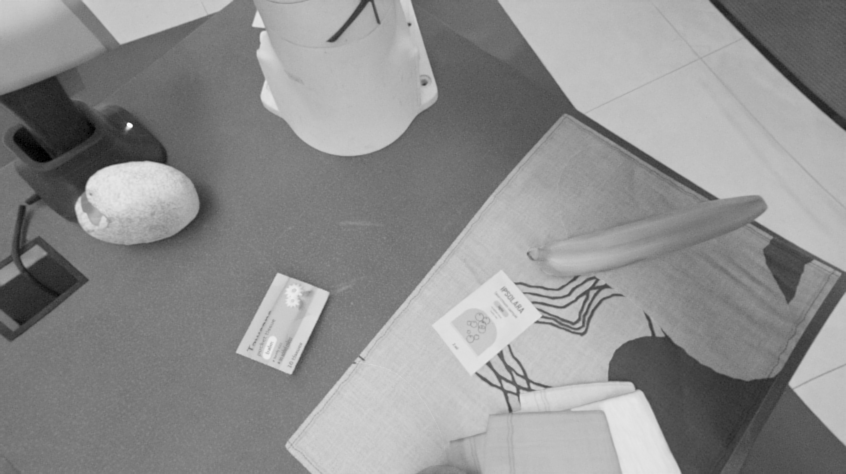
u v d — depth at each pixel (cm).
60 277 60.9
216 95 52.9
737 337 44.0
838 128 166.9
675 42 179.9
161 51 177.6
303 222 47.8
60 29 35.8
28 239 47.1
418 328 44.1
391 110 47.8
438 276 45.8
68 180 44.9
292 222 47.8
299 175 49.6
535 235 47.3
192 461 40.5
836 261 151.1
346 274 46.0
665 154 163.8
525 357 43.2
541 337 43.8
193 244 47.0
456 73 54.1
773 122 168.0
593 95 172.0
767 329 44.3
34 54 36.1
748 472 131.1
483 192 49.0
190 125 51.6
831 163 162.5
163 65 54.2
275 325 41.7
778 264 46.4
